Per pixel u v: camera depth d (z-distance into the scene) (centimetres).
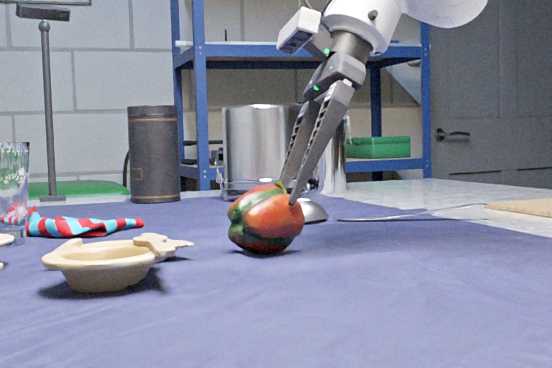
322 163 164.4
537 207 114.4
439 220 108.7
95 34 273.3
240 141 147.5
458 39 304.7
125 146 279.1
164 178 153.4
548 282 62.8
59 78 269.9
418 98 319.3
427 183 187.5
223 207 139.7
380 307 55.8
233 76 291.4
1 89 263.5
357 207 131.4
